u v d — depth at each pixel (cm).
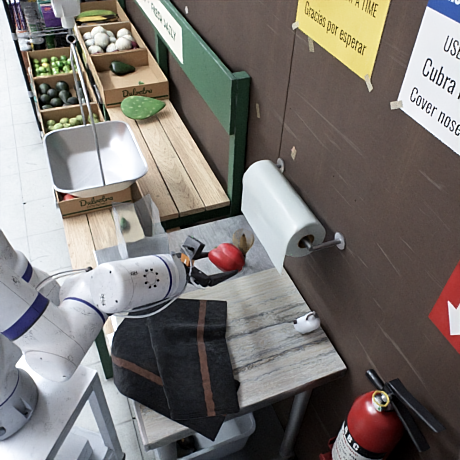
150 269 94.7
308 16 96.1
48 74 260.0
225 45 142.7
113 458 166.8
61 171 144.2
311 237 106.1
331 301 116.7
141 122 191.8
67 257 250.8
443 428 75.9
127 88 196.1
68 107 227.8
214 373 110.9
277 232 106.0
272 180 111.9
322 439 143.9
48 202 282.1
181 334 117.4
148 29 233.1
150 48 238.8
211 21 149.0
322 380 114.2
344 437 98.8
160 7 178.2
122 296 88.1
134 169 146.4
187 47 158.3
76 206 181.6
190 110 196.2
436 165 72.7
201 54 146.3
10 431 115.4
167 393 106.5
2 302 83.7
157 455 156.7
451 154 69.4
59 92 244.8
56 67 266.2
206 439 160.7
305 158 111.9
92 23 253.4
